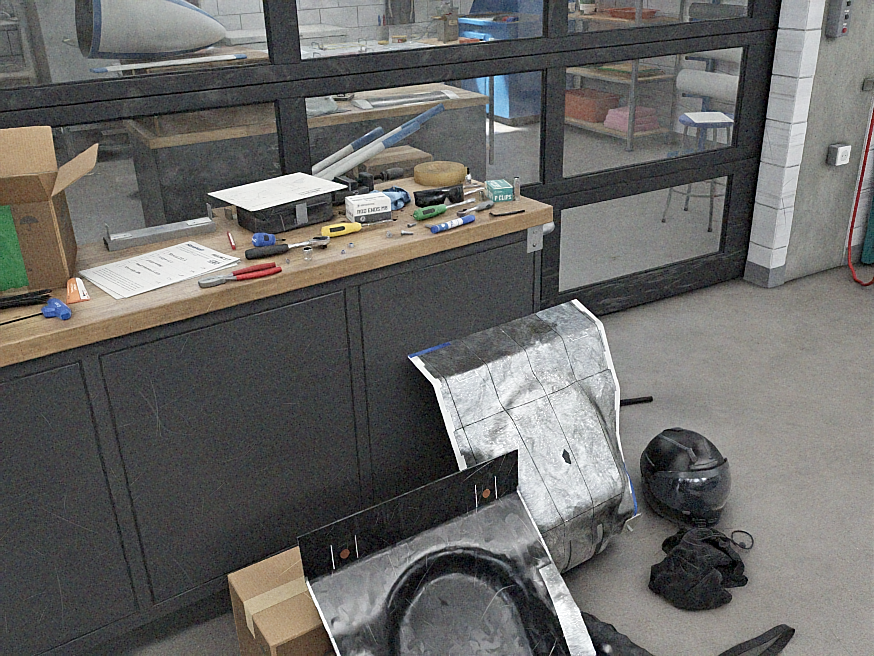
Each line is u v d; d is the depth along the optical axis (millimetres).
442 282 2126
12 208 1706
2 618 1750
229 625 2203
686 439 2504
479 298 2217
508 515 2038
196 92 2663
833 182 4109
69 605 1829
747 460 2814
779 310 3898
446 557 1941
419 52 2981
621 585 2295
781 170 3912
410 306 2093
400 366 2139
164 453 1838
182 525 1926
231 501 1981
